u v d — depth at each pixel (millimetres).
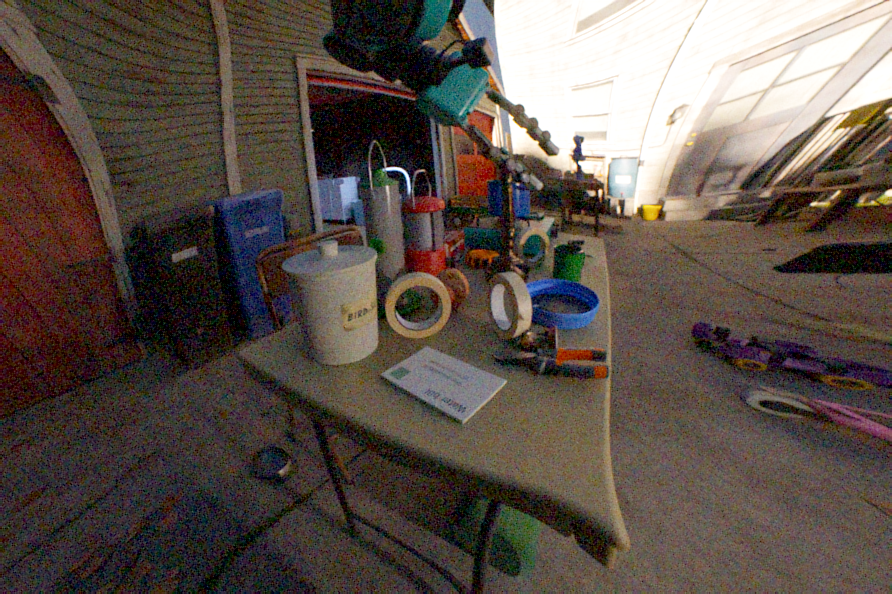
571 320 479
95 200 1516
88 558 773
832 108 4099
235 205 1781
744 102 4361
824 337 1397
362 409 395
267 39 2206
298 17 2375
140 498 895
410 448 325
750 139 4382
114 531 819
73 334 1527
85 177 1474
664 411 998
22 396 1433
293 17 2334
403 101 7621
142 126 1661
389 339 559
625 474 805
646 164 4999
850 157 4036
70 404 1428
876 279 1932
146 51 1592
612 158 5034
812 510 779
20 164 1320
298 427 1308
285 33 2318
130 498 900
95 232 1558
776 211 3412
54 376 1492
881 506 810
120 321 1755
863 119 3255
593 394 328
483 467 275
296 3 2320
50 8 1369
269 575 670
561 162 6282
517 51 5844
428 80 287
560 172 6394
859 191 2867
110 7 1490
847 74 4056
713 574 654
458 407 365
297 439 1235
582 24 5283
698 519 725
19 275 1355
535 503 236
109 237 1617
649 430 931
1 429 1340
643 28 4608
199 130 2008
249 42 2092
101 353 1656
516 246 802
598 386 339
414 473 1012
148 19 1587
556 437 284
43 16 1360
